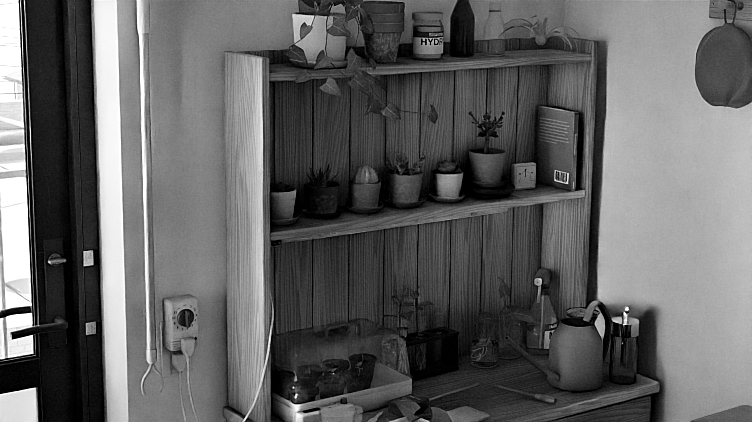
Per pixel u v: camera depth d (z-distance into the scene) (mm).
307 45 2674
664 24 2953
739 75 2726
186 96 2682
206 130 2722
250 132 2640
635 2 3018
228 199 2749
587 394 2952
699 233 2934
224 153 2755
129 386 2727
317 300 2929
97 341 2806
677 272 3002
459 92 3049
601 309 3046
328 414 2728
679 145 2955
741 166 2817
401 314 2969
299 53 2606
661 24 2960
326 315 2950
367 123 2919
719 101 2765
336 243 2930
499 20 3106
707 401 2969
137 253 2683
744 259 2837
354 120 2898
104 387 2829
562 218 3209
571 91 3135
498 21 3105
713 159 2878
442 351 3131
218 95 2723
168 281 2735
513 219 3215
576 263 3185
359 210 2831
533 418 2827
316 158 2860
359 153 2922
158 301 2730
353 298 2983
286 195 2707
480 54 3016
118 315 2722
